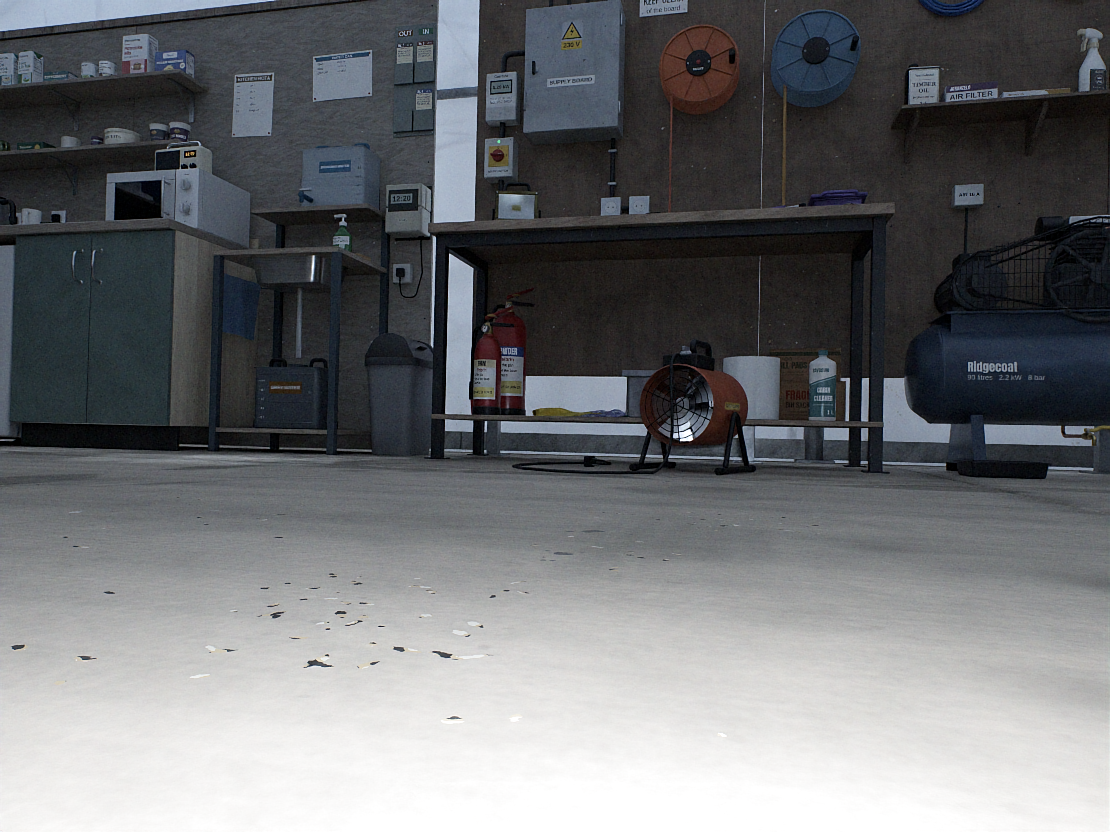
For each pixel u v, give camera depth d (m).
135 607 0.497
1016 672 0.400
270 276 3.192
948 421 2.714
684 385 2.253
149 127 3.811
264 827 0.230
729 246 3.015
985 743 0.306
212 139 3.728
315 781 0.260
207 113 3.738
